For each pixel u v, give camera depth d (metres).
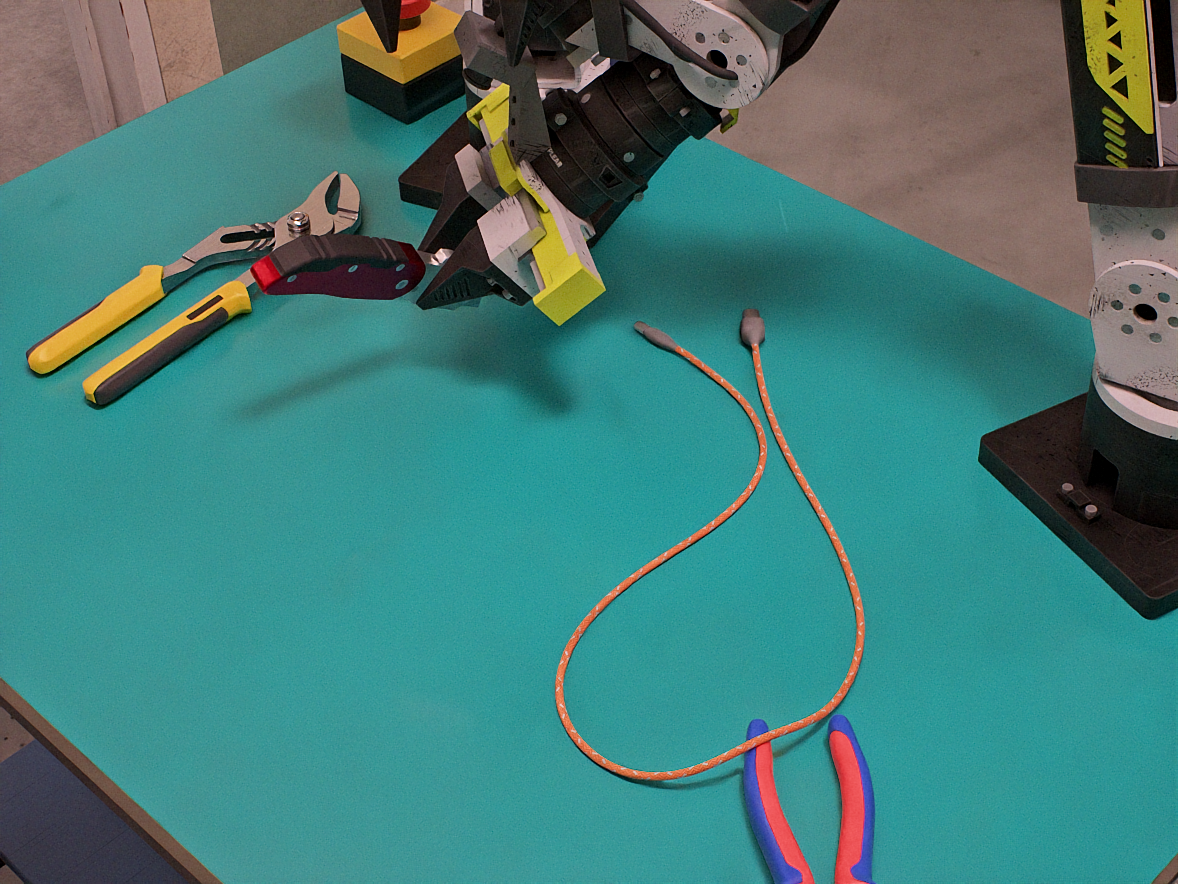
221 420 1.088
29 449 1.075
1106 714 0.902
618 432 1.067
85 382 1.094
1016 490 1.012
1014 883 0.833
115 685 0.939
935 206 2.450
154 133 1.322
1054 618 0.949
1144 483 0.959
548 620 0.961
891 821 0.860
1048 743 0.890
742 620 0.956
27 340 1.151
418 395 1.098
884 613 0.956
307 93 1.355
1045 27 2.780
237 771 0.896
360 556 1.001
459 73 1.331
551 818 0.868
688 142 1.288
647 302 1.156
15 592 0.990
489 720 0.913
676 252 1.194
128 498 1.041
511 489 1.035
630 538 1.003
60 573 1.000
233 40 2.490
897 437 1.055
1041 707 0.907
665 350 1.121
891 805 0.867
